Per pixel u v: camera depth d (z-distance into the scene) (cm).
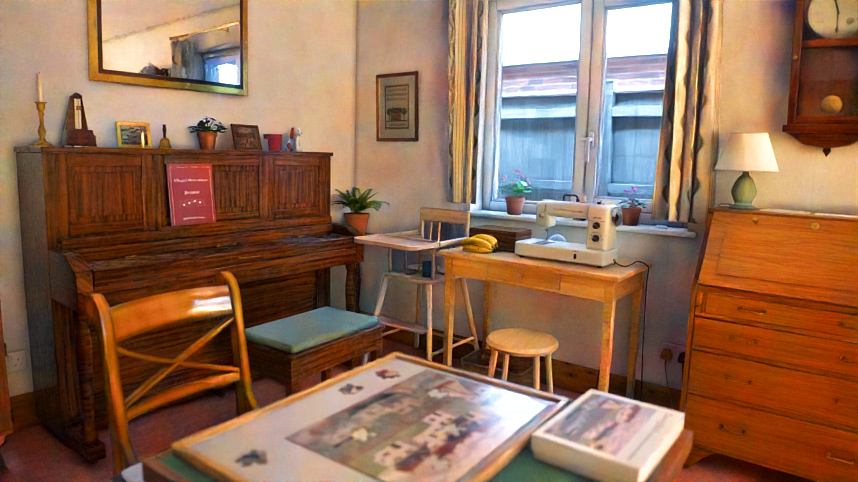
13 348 239.9
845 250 195.2
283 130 340.9
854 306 185.8
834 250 197.1
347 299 318.8
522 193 318.9
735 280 209.8
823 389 193.8
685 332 265.4
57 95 243.9
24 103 234.2
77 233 224.4
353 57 378.7
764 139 221.7
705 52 239.5
